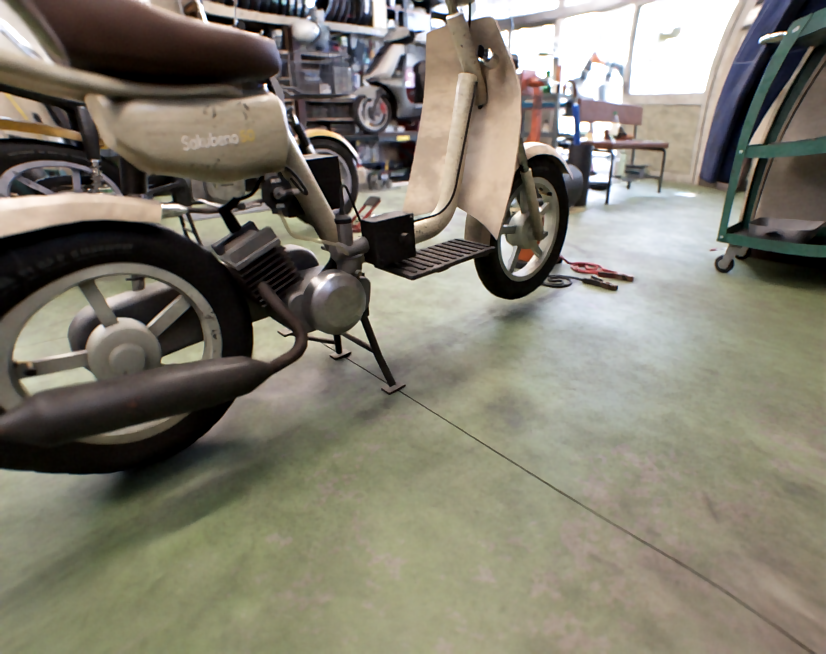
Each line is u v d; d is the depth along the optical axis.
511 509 0.667
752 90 1.836
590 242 2.190
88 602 0.537
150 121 0.543
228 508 0.672
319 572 0.572
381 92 4.567
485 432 0.835
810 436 0.801
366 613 0.520
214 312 0.746
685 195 3.797
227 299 0.745
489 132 1.030
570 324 1.287
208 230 2.583
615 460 0.760
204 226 2.698
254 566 0.578
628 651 0.470
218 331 0.763
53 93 0.594
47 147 1.648
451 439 0.818
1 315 0.557
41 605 0.545
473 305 1.435
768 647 0.489
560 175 1.299
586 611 0.514
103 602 0.534
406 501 0.684
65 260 0.571
